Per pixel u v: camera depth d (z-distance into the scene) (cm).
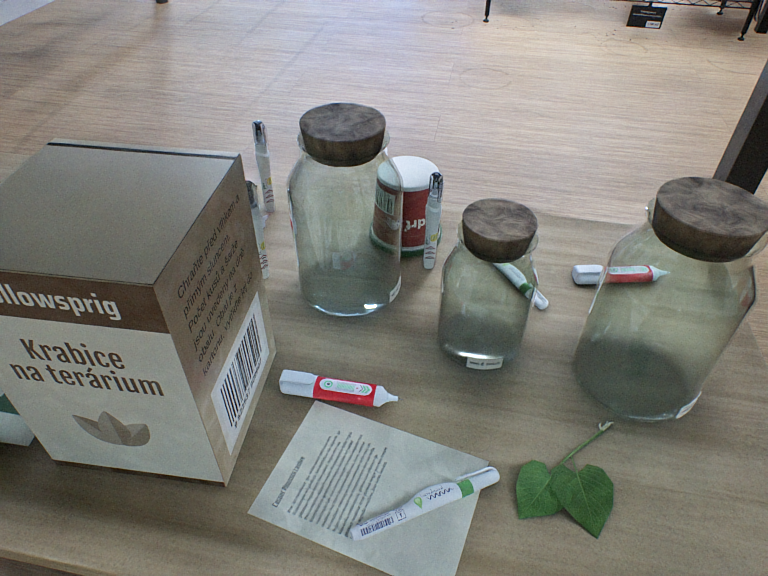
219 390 45.2
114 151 44.6
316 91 164.6
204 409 42.5
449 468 50.8
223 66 177.8
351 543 45.7
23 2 157.6
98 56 182.8
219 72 174.2
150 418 43.1
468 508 48.0
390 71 176.5
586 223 79.2
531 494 48.6
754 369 59.9
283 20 212.0
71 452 48.6
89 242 35.9
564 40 199.5
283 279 69.6
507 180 129.4
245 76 172.1
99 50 186.7
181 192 40.4
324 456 51.5
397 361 60.1
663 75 176.9
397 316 65.1
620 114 155.8
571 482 49.6
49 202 39.2
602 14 222.3
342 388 55.4
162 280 34.0
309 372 58.8
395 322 64.4
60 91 162.4
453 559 44.9
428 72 176.3
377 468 50.7
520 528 46.8
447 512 47.7
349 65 179.7
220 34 199.7
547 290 68.7
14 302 35.8
